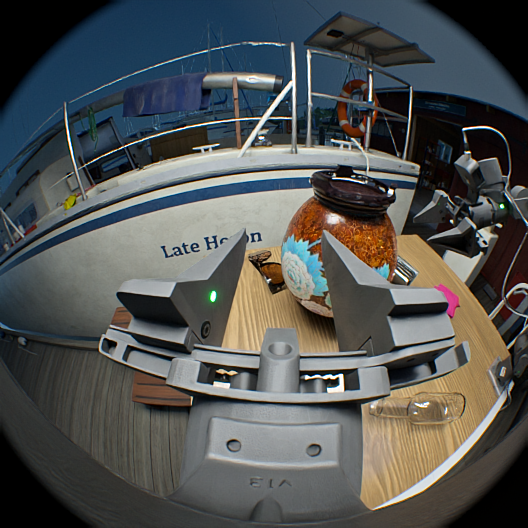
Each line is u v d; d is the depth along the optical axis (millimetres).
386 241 226
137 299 56
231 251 100
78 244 722
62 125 539
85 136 1512
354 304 77
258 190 823
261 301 432
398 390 251
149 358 66
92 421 682
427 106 1676
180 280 65
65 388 788
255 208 880
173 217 805
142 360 65
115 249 812
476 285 1522
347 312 85
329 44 570
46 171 679
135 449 640
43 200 726
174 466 619
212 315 86
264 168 755
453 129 3378
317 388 50
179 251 930
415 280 456
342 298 91
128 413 828
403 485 107
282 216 940
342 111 1342
